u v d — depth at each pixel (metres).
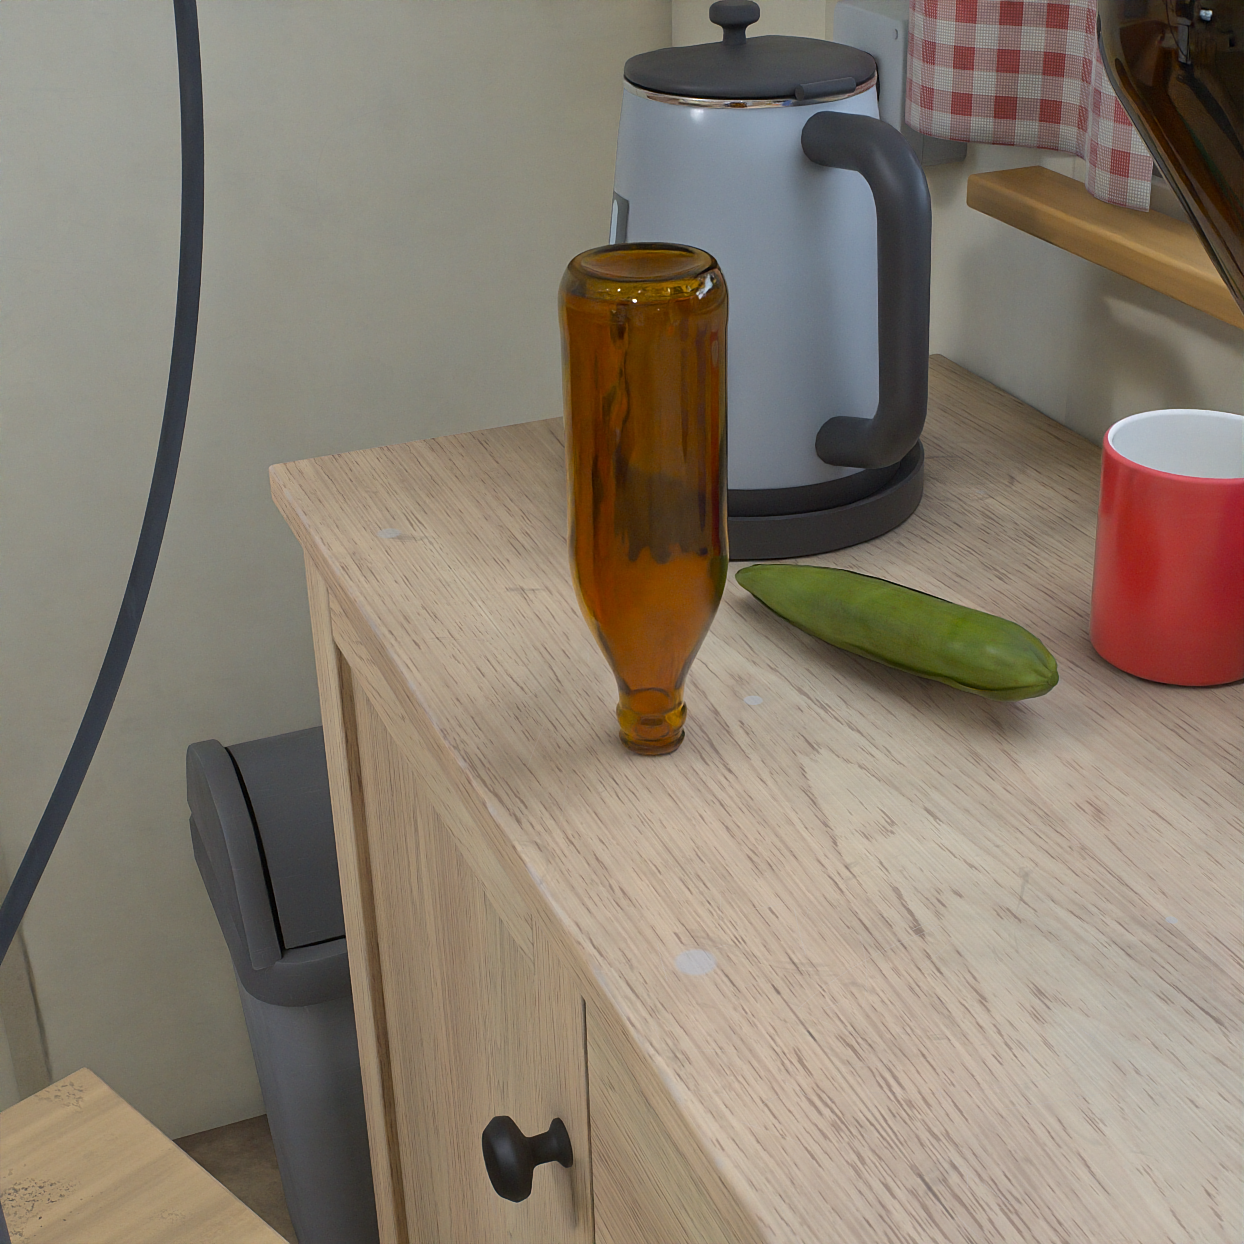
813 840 0.710
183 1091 1.720
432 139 1.441
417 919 1.008
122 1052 1.678
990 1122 0.574
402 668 0.837
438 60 1.418
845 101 0.870
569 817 0.728
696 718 0.792
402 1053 1.126
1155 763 0.752
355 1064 1.379
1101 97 0.906
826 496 0.928
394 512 0.987
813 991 0.631
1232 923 0.658
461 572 0.921
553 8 1.434
